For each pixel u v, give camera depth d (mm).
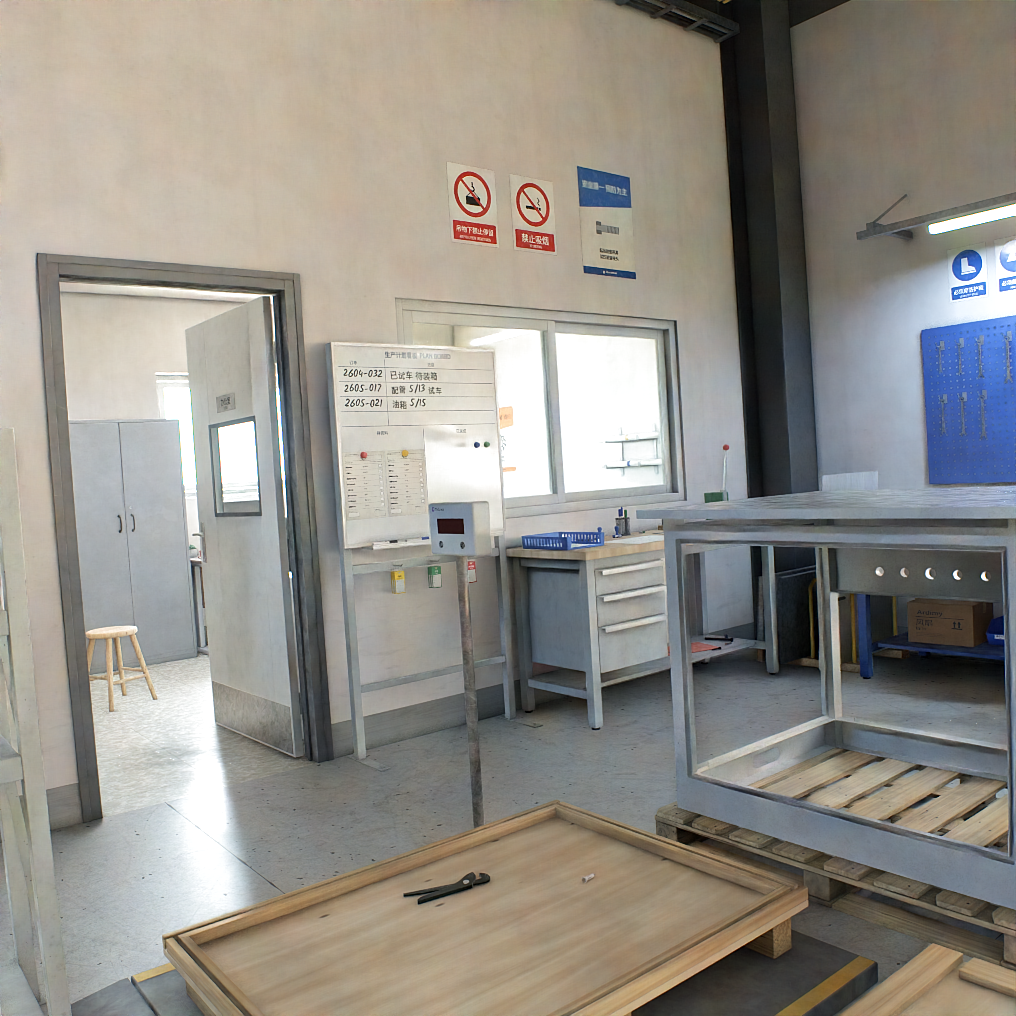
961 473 5169
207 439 4637
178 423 6808
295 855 3048
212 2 3789
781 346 5872
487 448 4498
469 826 3223
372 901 2258
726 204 5897
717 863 2282
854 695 4621
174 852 3121
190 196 3734
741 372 5959
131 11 3579
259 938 2093
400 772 3873
